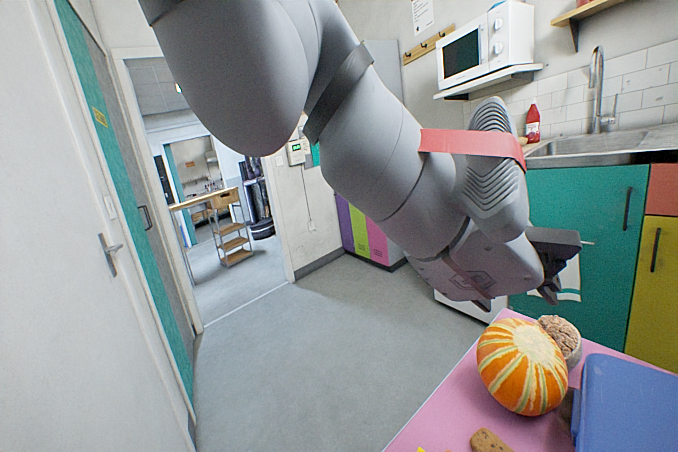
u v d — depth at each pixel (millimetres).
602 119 1230
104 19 1797
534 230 200
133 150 1927
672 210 814
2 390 388
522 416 379
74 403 542
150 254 1600
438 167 166
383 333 1804
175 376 1380
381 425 1223
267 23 98
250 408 1498
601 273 1018
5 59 621
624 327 992
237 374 1785
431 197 165
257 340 2092
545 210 1144
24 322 468
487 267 203
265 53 102
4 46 630
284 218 2787
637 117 1162
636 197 881
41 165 662
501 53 1297
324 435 1248
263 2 95
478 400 419
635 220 897
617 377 315
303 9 128
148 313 1232
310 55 135
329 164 159
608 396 299
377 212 175
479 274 216
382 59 2188
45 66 830
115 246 895
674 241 826
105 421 636
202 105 117
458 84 1570
